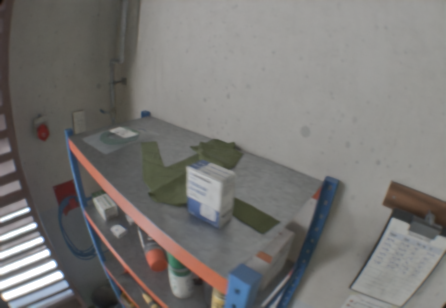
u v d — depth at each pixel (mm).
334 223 637
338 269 654
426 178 428
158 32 926
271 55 639
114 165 625
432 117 391
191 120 922
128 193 512
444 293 375
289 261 768
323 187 624
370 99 495
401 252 452
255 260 619
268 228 440
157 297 599
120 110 1312
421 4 319
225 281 332
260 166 690
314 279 726
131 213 497
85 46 1055
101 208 865
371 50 456
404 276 446
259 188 579
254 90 708
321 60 551
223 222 441
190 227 433
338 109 558
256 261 617
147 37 985
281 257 650
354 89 516
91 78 1157
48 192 1104
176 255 410
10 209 836
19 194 834
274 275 677
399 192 474
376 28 428
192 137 866
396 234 459
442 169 392
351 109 535
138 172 604
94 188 1372
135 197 501
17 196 825
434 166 408
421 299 441
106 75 1227
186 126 950
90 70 1135
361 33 458
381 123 490
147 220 447
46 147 1044
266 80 672
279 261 650
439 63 341
